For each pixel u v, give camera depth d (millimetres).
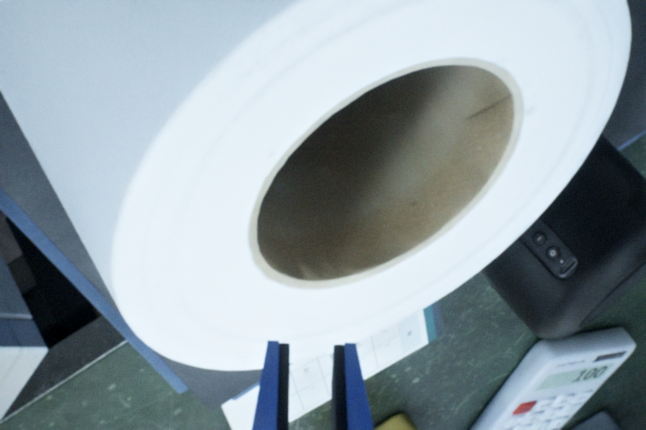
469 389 997
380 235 397
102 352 730
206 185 323
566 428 1155
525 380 1000
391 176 406
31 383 732
